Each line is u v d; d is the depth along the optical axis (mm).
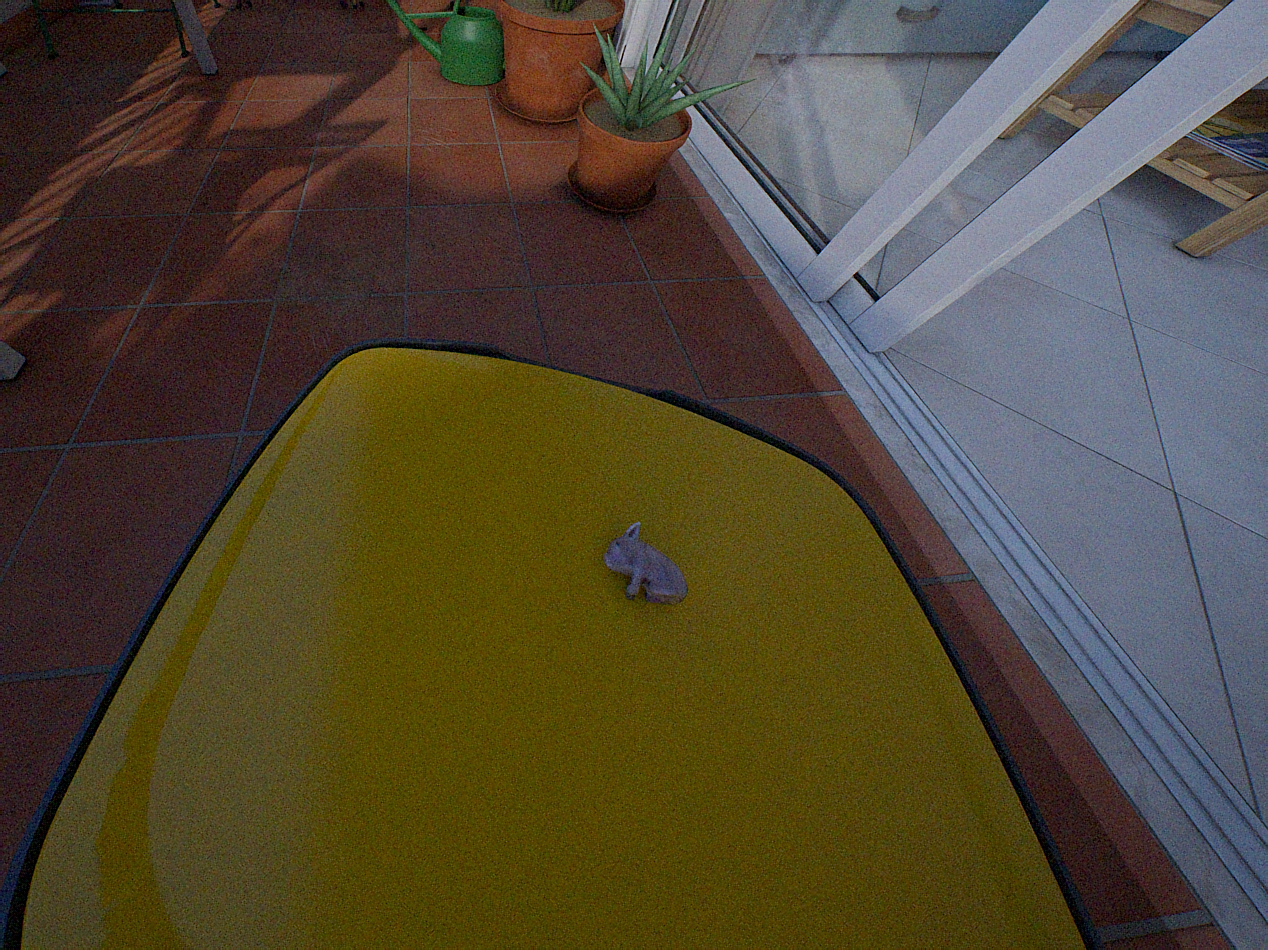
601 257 958
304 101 1369
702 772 149
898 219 716
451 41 1388
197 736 148
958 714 163
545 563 193
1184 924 410
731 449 239
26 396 715
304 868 130
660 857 135
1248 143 1048
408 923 124
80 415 697
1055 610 561
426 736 151
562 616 179
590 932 125
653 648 173
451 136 1260
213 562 183
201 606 173
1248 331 871
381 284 891
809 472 232
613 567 187
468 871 131
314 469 217
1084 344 839
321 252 945
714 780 148
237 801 138
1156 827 447
